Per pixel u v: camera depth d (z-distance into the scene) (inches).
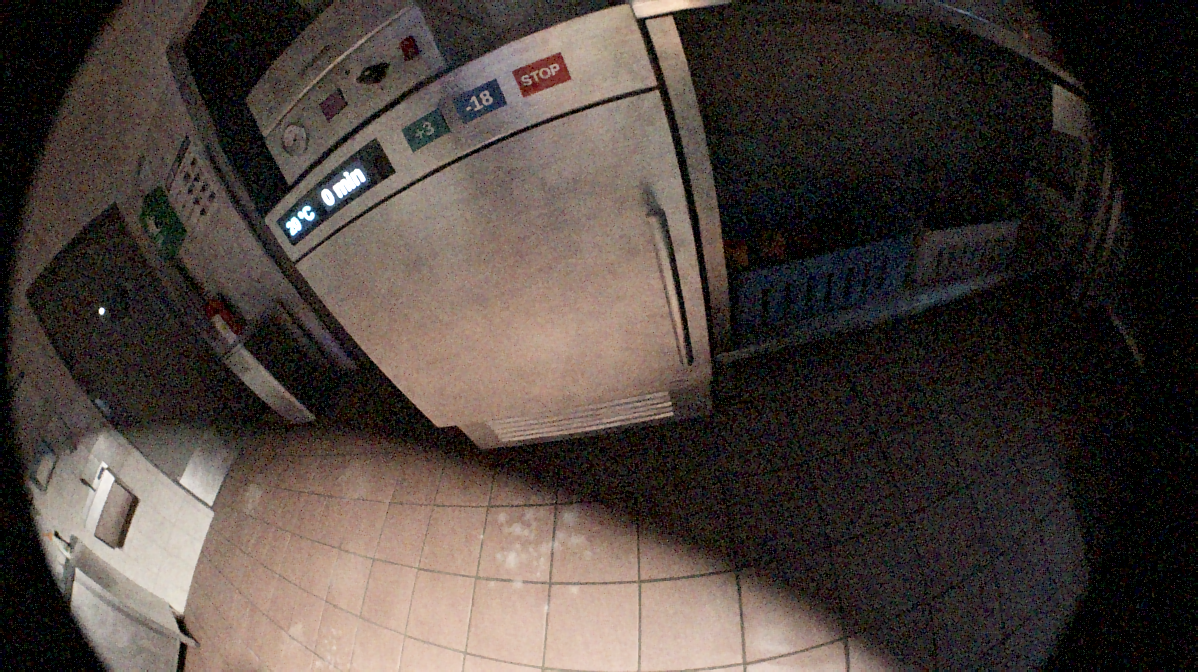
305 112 13.86
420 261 18.10
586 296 19.35
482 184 15.04
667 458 31.50
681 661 17.98
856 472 22.54
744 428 30.51
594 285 18.82
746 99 30.89
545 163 14.29
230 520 46.50
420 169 14.45
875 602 14.47
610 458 33.76
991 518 11.81
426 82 14.30
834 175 35.12
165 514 35.72
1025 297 19.74
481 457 39.44
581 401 25.99
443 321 21.15
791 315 26.73
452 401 27.08
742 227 34.79
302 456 53.08
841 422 26.33
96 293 25.20
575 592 24.92
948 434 19.31
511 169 14.52
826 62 25.01
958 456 17.45
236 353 45.11
